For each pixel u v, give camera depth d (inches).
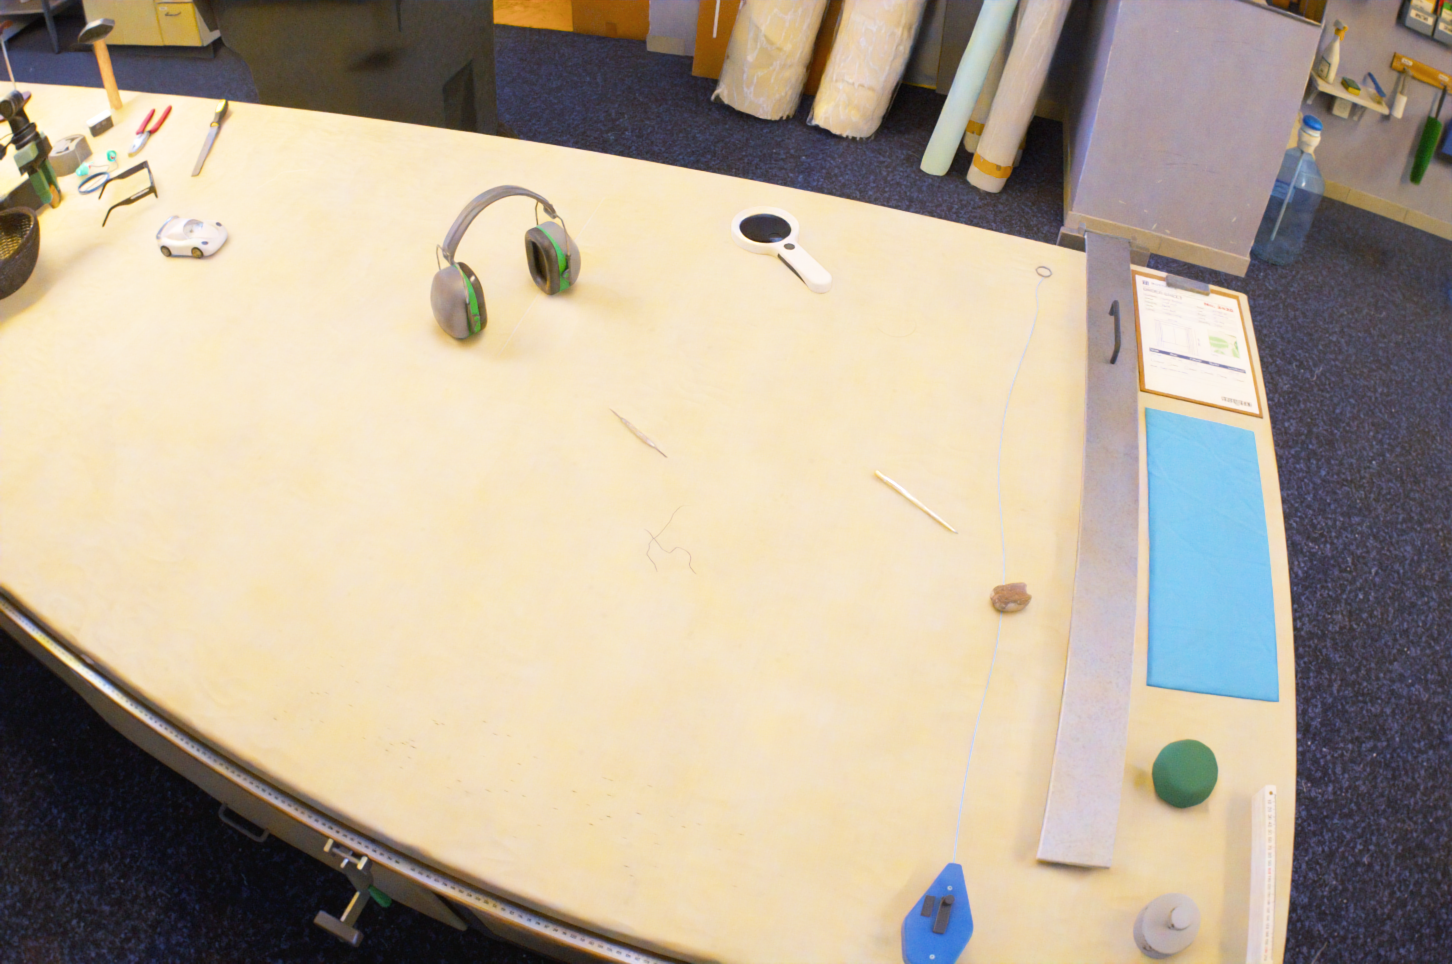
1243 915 28.02
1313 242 123.98
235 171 69.76
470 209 50.94
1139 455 48.48
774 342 55.08
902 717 37.19
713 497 46.40
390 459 47.51
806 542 44.37
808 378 52.85
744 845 32.77
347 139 73.05
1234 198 109.97
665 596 41.95
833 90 134.38
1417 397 97.76
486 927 50.41
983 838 32.62
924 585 42.45
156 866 54.47
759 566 43.30
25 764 58.21
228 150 72.49
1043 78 117.41
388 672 38.03
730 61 138.84
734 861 32.23
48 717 62.54
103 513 43.07
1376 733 63.50
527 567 42.89
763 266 60.51
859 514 45.66
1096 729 35.34
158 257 60.88
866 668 39.10
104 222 63.94
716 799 34.34
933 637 40.26
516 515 45.19
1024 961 28.19
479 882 31.67
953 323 56.70
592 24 164.56
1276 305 111.56
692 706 37.67
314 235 62.73
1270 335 106.75
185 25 160.41
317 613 40.01
